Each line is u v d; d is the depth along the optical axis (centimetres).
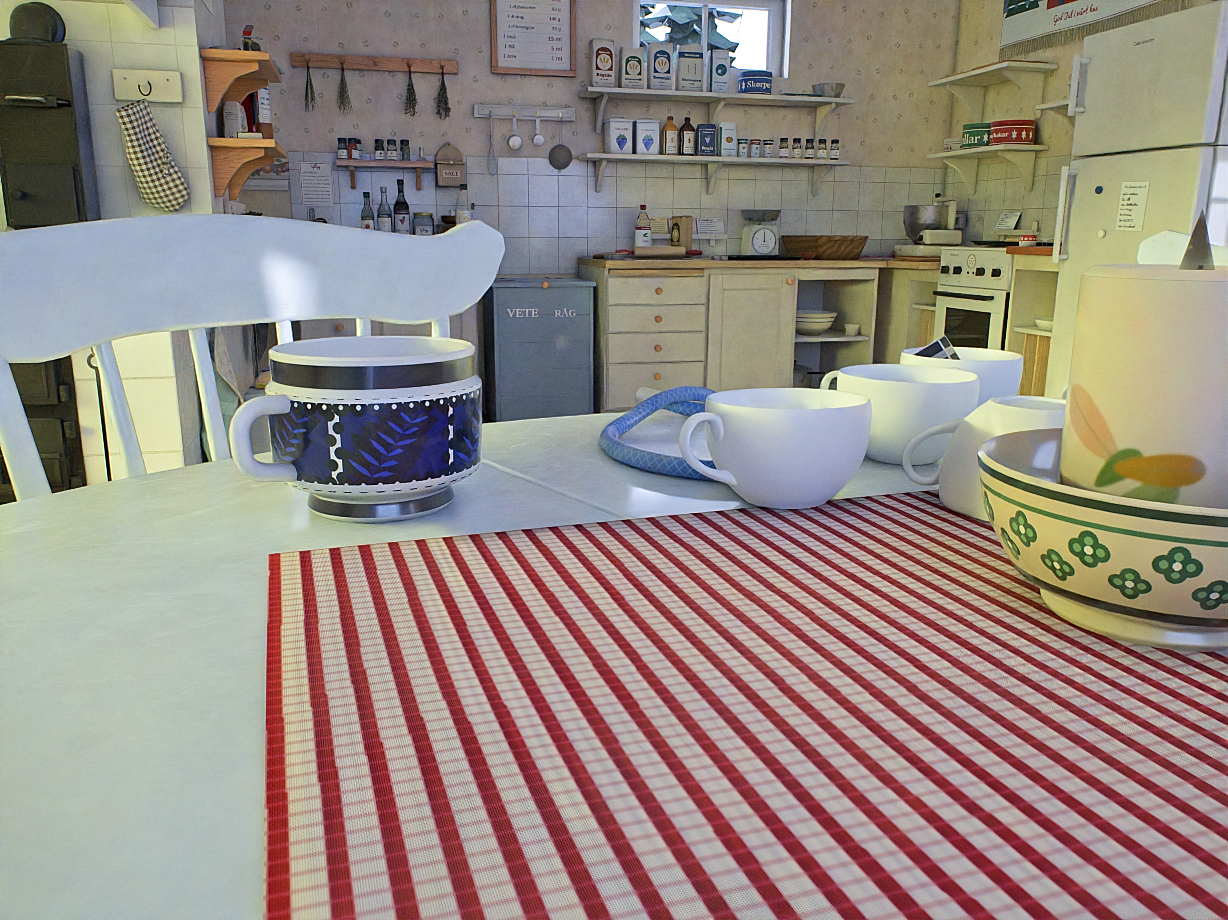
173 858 25.9
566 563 48.7
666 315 449.4
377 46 446.7
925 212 487.6
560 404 456.1
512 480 65.9
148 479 65.6
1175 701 34.8
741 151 486.8
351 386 52.3
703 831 27.0
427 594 44.4
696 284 449.6
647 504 60.3
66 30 237.1
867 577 47.3
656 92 461.4
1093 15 418.7
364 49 445.6
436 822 27.2
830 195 517.6
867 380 68.9
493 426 84.4
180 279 79.2
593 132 479.9
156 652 38.6
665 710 33.9
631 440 79.0
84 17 237.4
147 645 39.3
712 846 26.3
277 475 53.2
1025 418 55.8
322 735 31.9
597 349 461.1
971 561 49.7
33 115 228.1
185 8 242.3
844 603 43.9
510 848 26.1
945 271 435.1
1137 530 35.9
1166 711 34.1
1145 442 37.9
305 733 32.0
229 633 40.5
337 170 453.6
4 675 36.5
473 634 40.1
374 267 95.1
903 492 63.5
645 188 491.9
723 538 52.9
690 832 26.9
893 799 28.6
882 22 504.2
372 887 24.5
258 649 39.0
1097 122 335.9
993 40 487.3
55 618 41.9
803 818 27.7
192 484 64.3
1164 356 36.9
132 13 239.7
